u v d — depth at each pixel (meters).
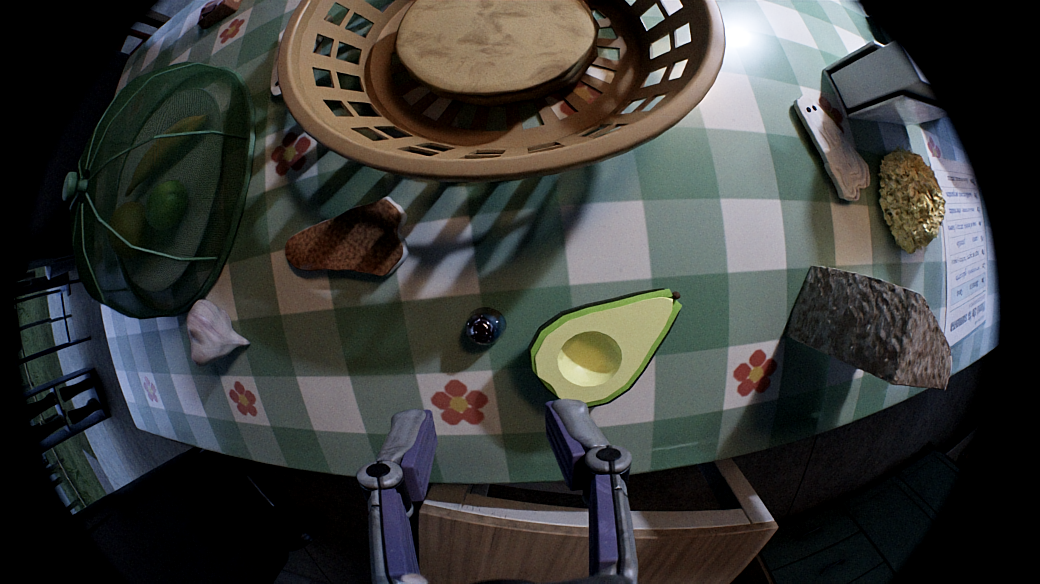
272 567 0.914
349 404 0.305
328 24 0.184
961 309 0.203
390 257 0.262
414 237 0.269
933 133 0.164
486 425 0.293
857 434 0.988
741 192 0.235
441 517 0.330
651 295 0.226
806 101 0.196
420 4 0.193
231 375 0.318
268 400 0.317
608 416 0.281
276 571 0.927
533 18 0.191
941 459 0.725
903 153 0.168
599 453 0.088
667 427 0.278
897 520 0.630
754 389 0.264
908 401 0.924
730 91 0.216
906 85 0.096
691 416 0.274
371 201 0.266
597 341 0.250
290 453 0.329
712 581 0.325
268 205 0.276
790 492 1.071
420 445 0.100
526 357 0.278
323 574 1.468
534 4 0.188
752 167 0.229
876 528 0.678
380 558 0.054
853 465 1.016
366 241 0.261
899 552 0.463
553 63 0.198
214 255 0.273
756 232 0.239
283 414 0.318
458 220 0.263
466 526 0.329
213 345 0.267
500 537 0.328
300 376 0.305
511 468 0.300
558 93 0.235
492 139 0.245
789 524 1.056
